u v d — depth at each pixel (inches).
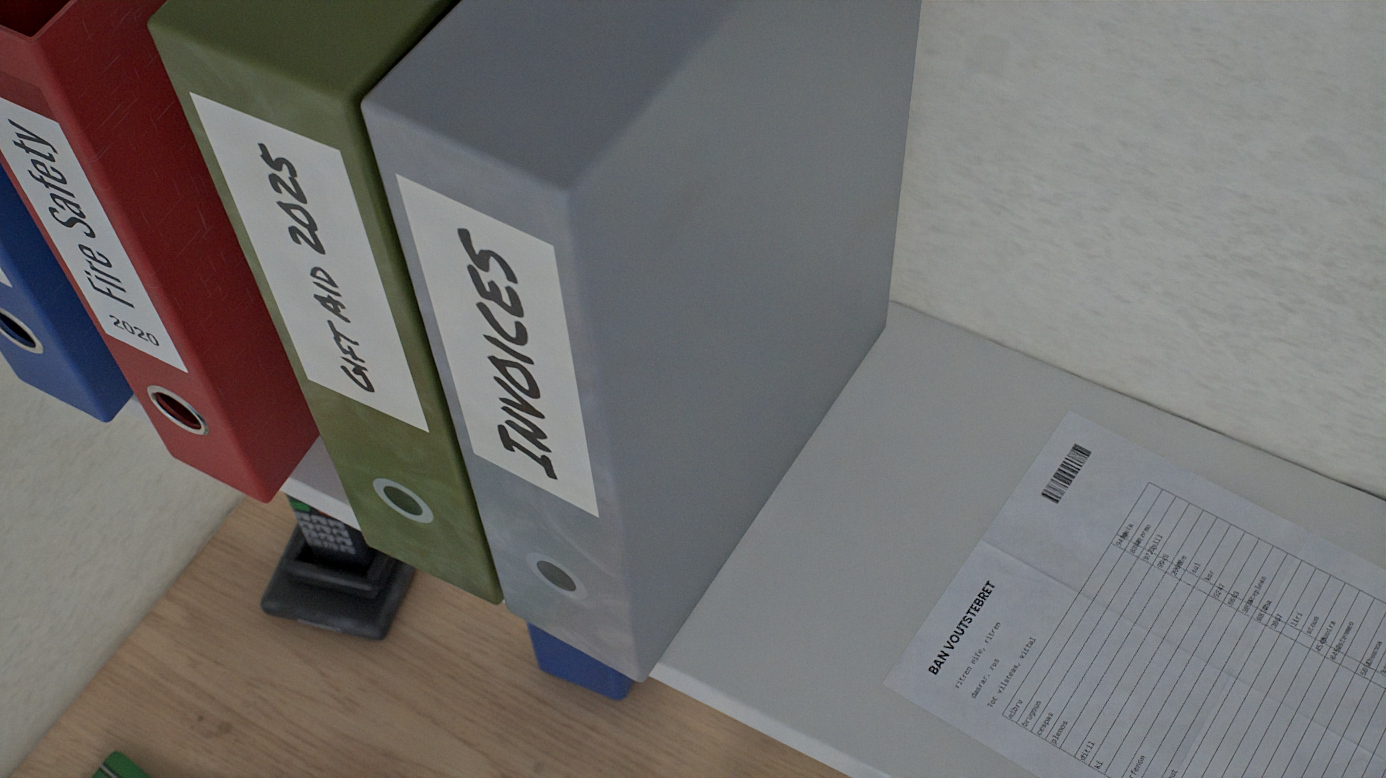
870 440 30.77
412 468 25.66
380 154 18.68
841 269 27.56
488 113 17.92
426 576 47.53
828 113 23.43
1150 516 29.67
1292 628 28.32
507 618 46.69
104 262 24.89
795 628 28.54
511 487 24.25
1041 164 27.69
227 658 46.15
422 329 21.98
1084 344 30.83
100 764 44.40
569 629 27.72
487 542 27.11
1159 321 29.26
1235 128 24.96
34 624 43.53
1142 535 29.45
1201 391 30.17
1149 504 29.82
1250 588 28.79
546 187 17.34
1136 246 28.06
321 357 23.98
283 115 19.04
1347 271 26.06
